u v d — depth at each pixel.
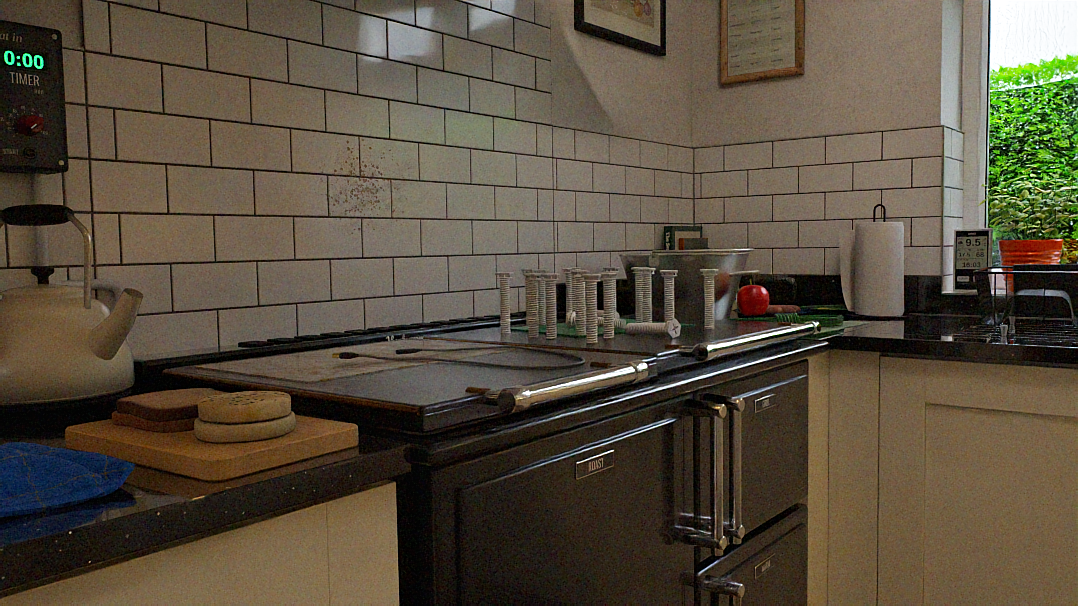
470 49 1.886
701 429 1.376
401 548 0.929
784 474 1.622
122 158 1.303
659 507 1.265
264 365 1.223
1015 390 1.641
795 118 2.485
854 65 2.375
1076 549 1.603
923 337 1.753
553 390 0.994
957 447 1.717
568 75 2.182
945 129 2.253
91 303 1.094
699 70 2.660
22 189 1.196
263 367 1.203
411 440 0.902
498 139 1.967
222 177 1.433
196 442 0.808
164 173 1.355
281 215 1.526
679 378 1.286
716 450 1.301
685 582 1.350
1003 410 1.663
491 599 0.978
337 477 0.806
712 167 2.643
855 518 1.843
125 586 0.675
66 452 0.744
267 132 1.497
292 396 1.036
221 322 1.439
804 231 2.480
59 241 1.236
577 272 1.540
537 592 1.044
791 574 1.663
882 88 2.334
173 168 1.366
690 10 2.657
